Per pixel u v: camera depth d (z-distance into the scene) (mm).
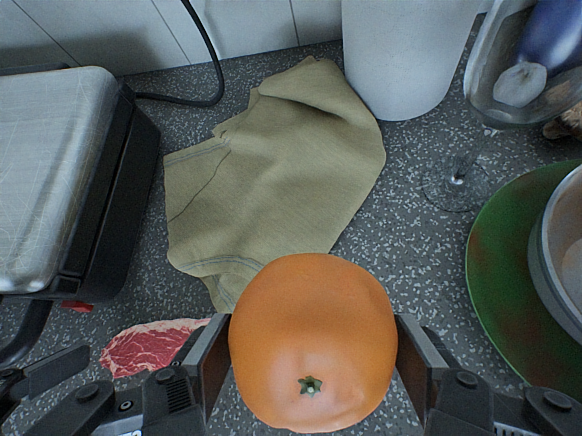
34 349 297
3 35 373
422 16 211
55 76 274
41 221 219
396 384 229
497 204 245
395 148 301
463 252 253
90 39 373
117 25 356
